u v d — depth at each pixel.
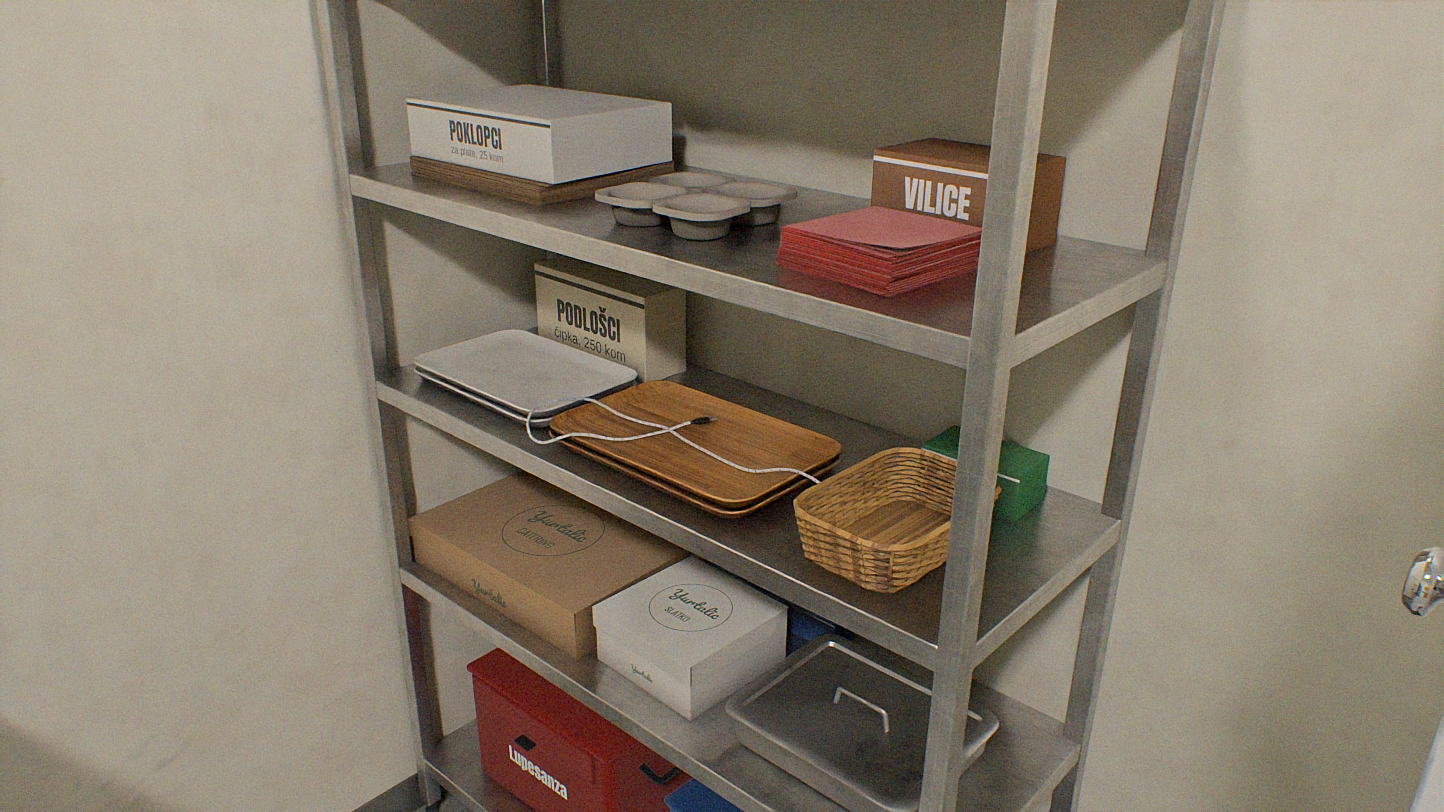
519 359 1.917
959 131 1.478
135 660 1.743
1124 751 1.589
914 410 1.668
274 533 1.868
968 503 1.092
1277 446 1.313
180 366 1.666
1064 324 1.121
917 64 1.492
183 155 1.584
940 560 1.329
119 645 1.716
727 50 1.711
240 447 1.777
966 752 1.480
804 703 1.581
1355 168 1.171
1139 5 1.272
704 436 1.624
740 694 1.589
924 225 1.252
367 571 2.037
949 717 1.194
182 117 1.569
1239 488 1.359
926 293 1.168
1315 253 1.222
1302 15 1.163
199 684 1.840
